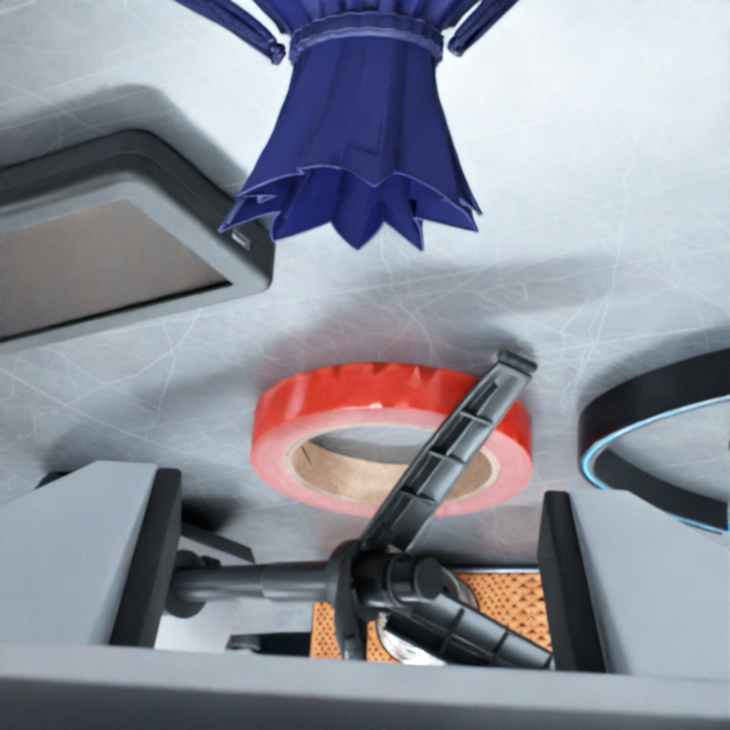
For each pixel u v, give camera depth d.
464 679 0.064
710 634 0.103
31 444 0.653
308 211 0.305
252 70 0.420
